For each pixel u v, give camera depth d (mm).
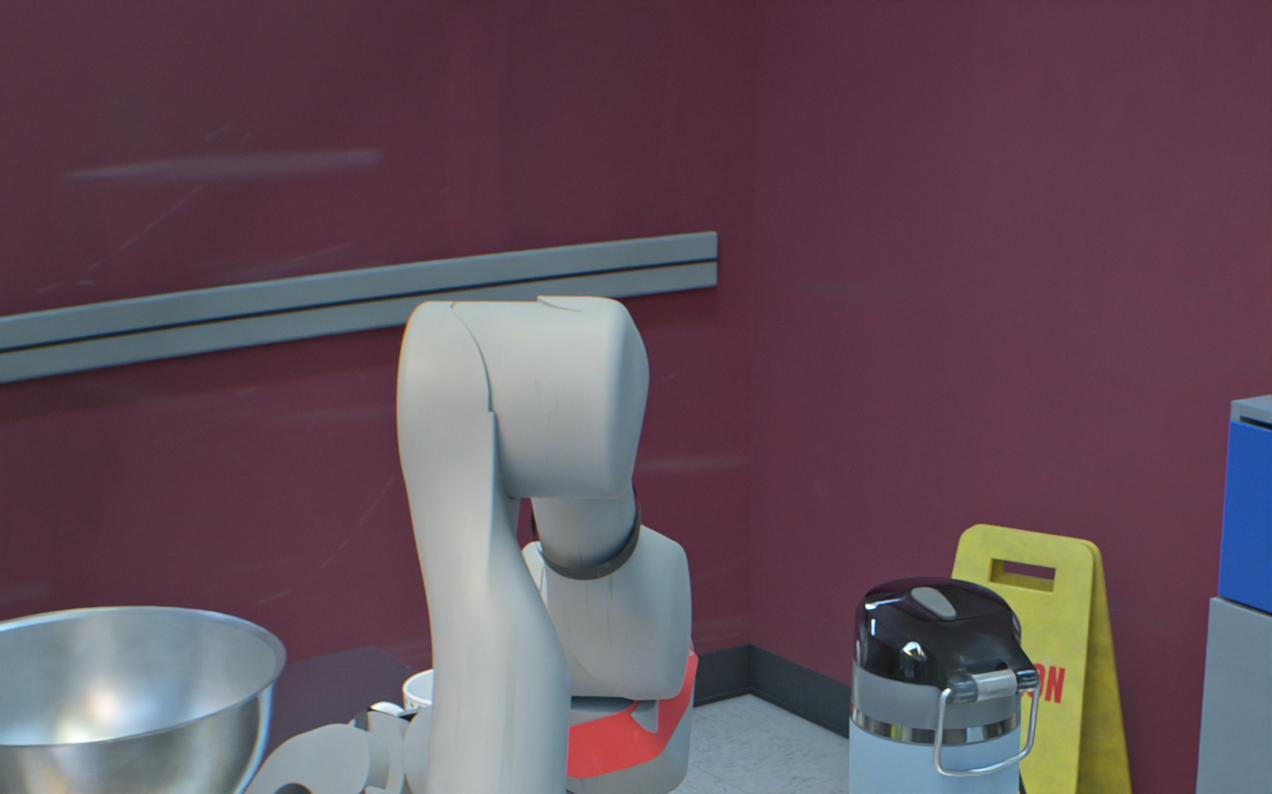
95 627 1461
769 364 4144
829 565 4135
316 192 3502
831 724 4223
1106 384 3498
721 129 3978
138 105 3257
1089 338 3503
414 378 715
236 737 1320
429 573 724
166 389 3434
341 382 3637
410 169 3600
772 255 4067
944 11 3584
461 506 719
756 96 4003
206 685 1465
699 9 3869
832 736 4204
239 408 3529
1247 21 3118
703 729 4217
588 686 951
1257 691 2833
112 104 3228
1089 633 3311
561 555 894
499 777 704
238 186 3409
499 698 709
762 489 4242
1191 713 3513
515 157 3723
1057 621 3233
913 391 3851
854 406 3981
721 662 4339
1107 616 3283
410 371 716
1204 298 3304
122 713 1471
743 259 4097
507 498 745
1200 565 3430
